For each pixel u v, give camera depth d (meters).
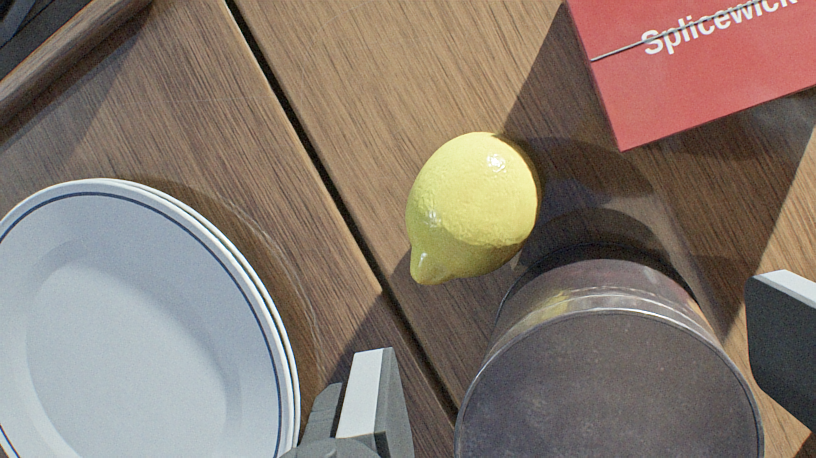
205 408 0.418
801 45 0.281
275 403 0.396
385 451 0.090
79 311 0.429
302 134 0.398
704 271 0.354
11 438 0.456
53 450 0.453
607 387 0.248
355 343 0.404
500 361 0.255
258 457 0.407
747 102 0.290
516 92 0.361
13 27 1.232
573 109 0.355
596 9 0.298
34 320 0.440
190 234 0.389
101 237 0.411
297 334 0.412
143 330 0.419
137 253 0.408
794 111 0.331
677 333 0.239
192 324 0.409
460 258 0.322
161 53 0.403
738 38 0.286
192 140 0.407
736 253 0.348
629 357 0.244
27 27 1.254
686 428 0.244
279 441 0.399
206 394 0.416
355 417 0.096
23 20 1.254
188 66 0.400
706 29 0.289
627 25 0.296
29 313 0.440
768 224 0.342
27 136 0.437
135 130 0.416
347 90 0.380
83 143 0.427
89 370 0.436
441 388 0.402
